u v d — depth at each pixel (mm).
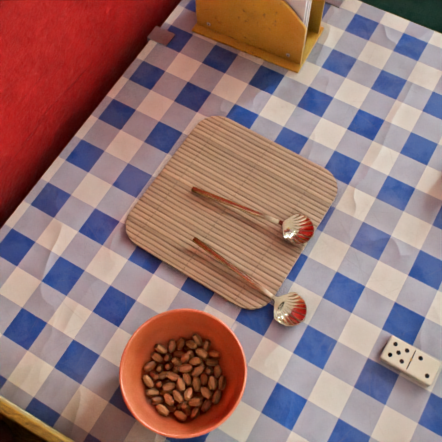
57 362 551
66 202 619
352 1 719
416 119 648
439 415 523
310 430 521
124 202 617
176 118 658
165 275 583
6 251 598
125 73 685
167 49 698
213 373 540
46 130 637
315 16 675
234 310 567
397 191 613
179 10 722
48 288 581
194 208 607
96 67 666
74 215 613
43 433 467
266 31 659
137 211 607
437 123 645
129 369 519
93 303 574
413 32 697
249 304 564
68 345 558
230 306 568
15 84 556
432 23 1171
